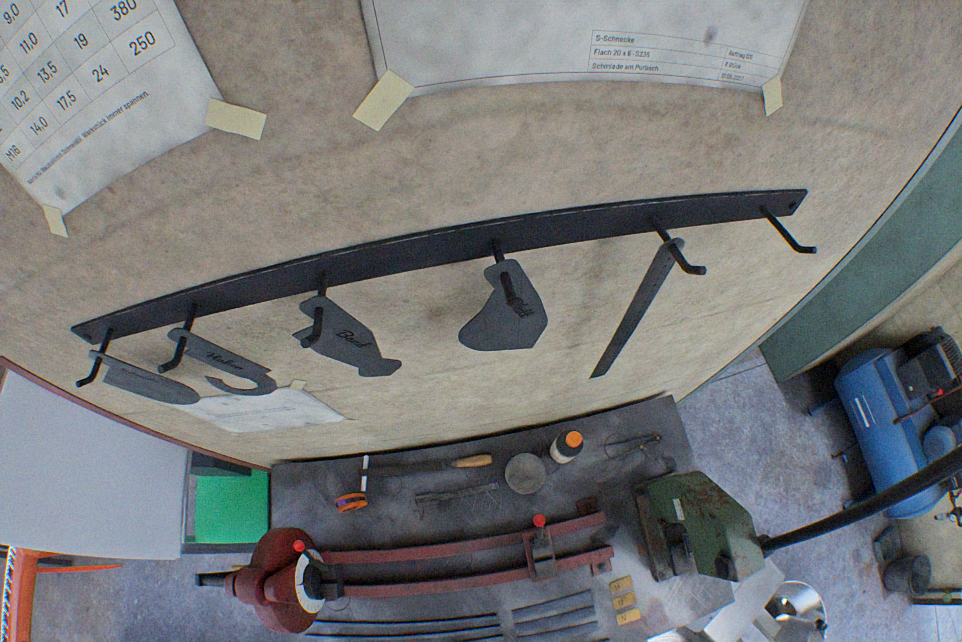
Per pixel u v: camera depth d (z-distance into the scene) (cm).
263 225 23.5
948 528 68.8
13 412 35.4
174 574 129.4
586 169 24.9
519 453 88.7
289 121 17.6
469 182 24.4
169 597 121.0
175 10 9.9
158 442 81.4
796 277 48.3
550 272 35.4
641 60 17.4
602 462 85.4
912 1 9.1
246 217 22.5
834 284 122.5
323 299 25.4
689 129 22.3
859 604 89.7
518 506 81.3
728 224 33.0
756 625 71.7
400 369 48.9
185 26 10.9
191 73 13.0
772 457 149.4
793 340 155.3
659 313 48.6
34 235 15.8
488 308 30.5
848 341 135.1
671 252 27.1
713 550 49.1
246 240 24.3
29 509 32.3
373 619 66.5
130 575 123.7
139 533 62.1
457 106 19.2
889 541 102.6
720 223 32.7
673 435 87.0
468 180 24.2
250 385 46.0
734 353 79.6
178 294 26.4
